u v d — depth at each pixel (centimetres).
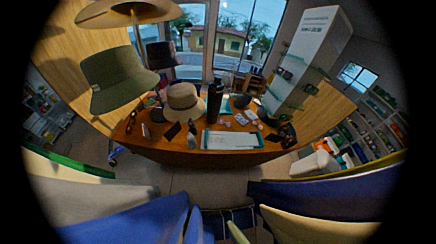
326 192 7.7
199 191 73.5
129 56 12.7
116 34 19.0
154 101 53.3
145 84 18.0
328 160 44.4
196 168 90.3
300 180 21.5
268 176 89.3
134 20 12.2
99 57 6.9
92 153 61.0
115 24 11.4
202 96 65.3
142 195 12.8
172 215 9.0
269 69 193.9
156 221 5.3
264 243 34.7
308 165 66.0
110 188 6.8
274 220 10.2
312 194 10.6
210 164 64.5
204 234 15.3
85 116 15.5
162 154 42.8
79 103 12.3
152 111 46.7
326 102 26.1
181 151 34.5
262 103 56.4
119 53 10.1
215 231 37.4
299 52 23.0
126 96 14.1
